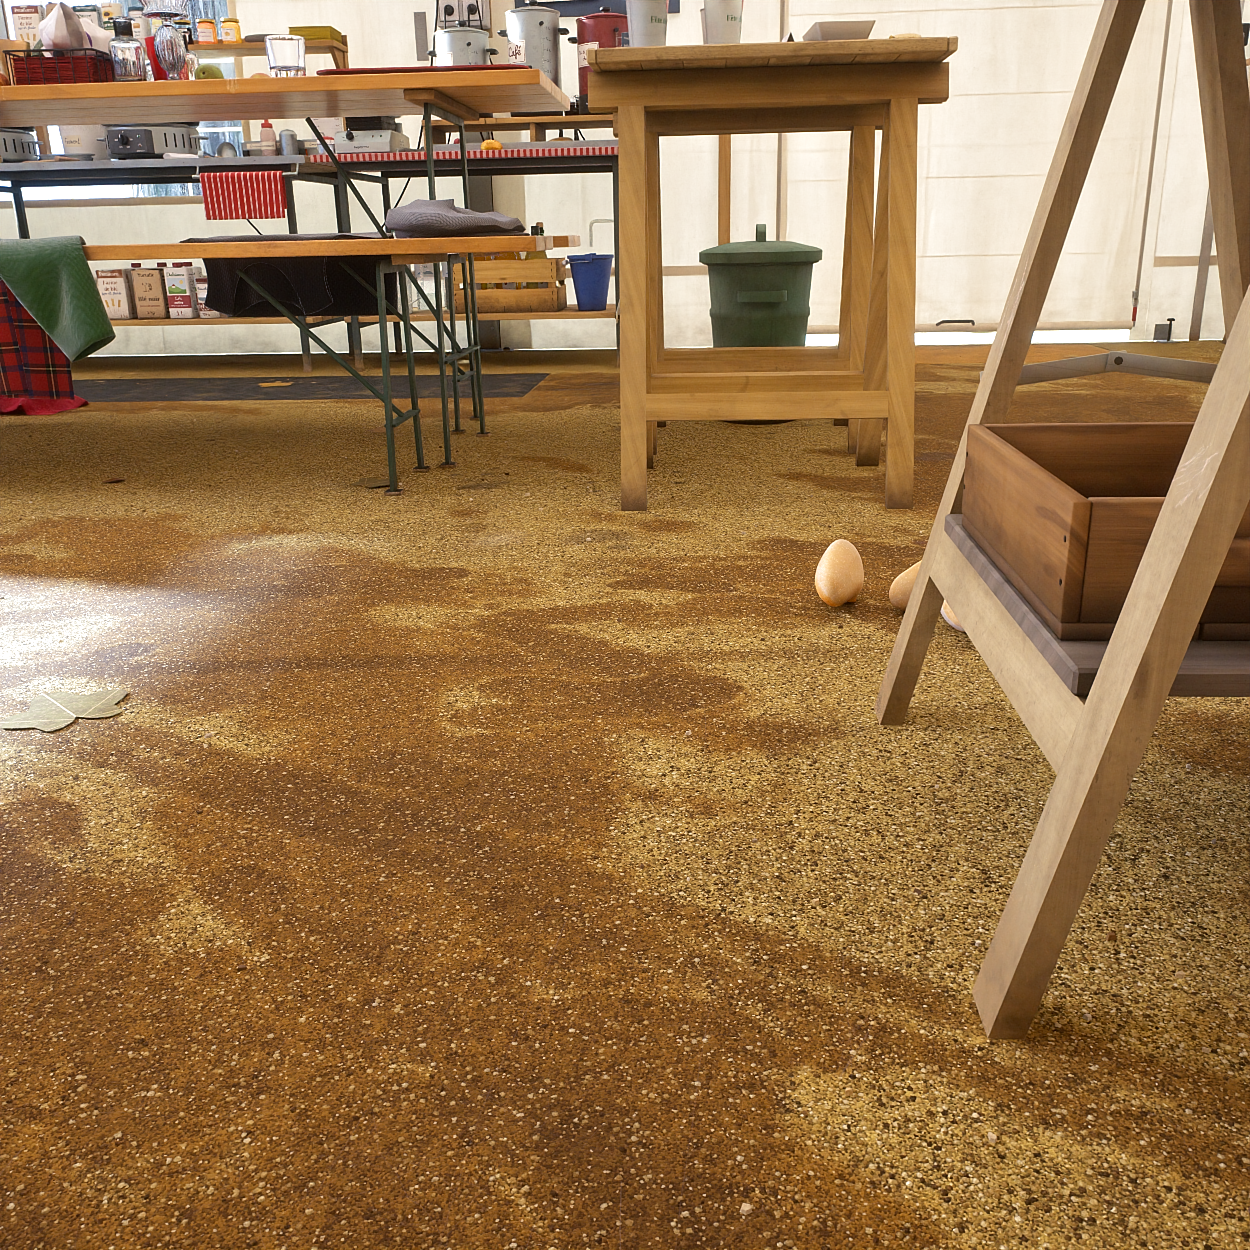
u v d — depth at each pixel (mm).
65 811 1002
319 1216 580
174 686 1280
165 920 837
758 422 2933
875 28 4537
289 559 1784
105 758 1104
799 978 756
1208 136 985
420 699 1229
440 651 1371
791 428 2875
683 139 4722
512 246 2056
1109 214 4696
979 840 922
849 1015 720
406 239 2064
